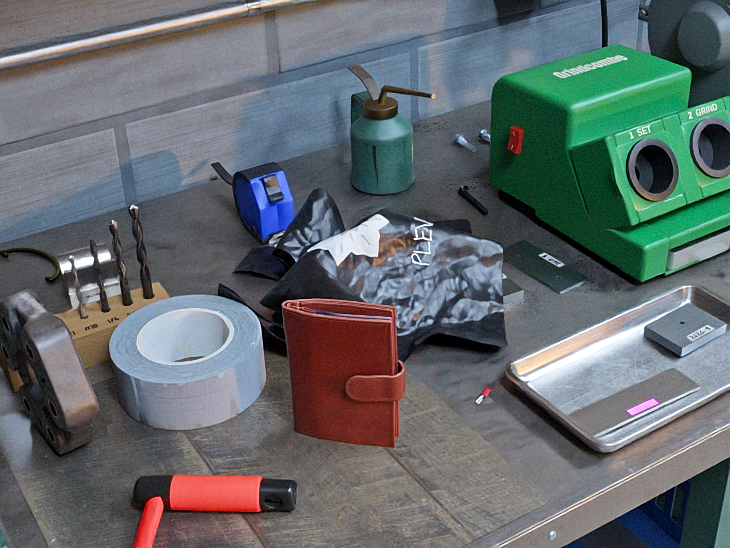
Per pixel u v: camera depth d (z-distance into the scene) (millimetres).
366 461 844
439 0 1344
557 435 863
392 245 1009
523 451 849
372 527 783
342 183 1253
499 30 1417
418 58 1368
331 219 1058
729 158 1077
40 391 870
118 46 1146
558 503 799
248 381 895
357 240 994
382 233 1006
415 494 811
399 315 989
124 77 1165
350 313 812
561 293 1039
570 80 1099
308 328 806
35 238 1169
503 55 1440
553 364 937
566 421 848
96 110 1165
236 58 1228
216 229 1171
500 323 995
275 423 887
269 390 925
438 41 1374
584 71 1120
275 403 910
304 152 1338
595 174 1039
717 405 888
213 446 866
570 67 1132
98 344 960
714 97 1205
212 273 1094
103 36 1111
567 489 811
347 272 988
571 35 1491
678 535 1690
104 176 1207
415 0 1324
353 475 831
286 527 787
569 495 805
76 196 1199
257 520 794
